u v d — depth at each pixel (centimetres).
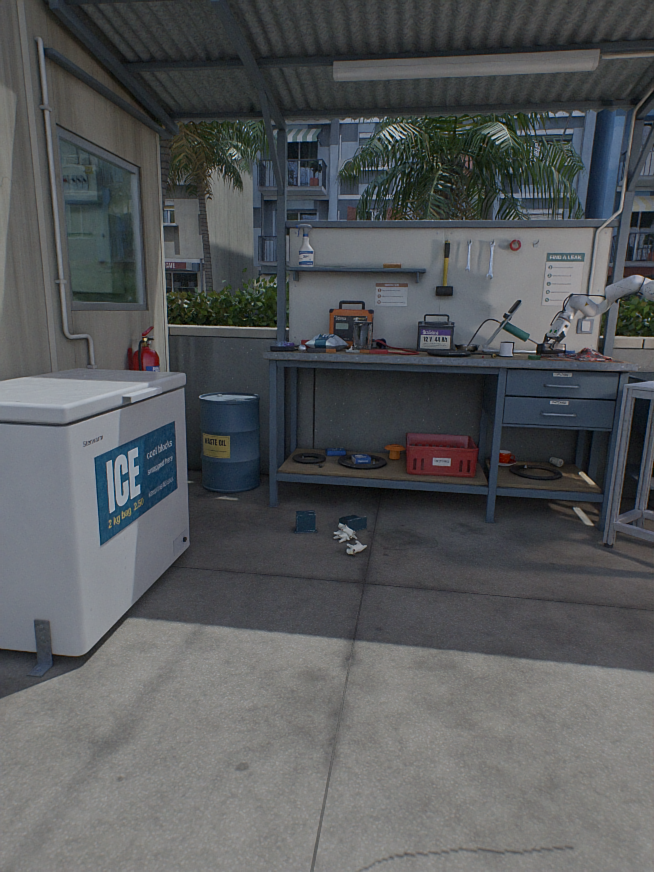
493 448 304.9
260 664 185.4
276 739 153.7
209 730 156.5
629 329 390.8
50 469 168.2
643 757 151.1
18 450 168.4
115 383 210.4
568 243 333.2
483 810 133.8
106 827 127.6
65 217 263.3
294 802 134.6
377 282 353.6
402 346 359.7
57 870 118.2
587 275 335.3
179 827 127.8
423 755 149.5
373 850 123.4
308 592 232.5
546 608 224.5
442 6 236.8
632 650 198.3
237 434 347.5
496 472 307.5
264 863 120.1
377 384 370.1
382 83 301.8
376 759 147.8
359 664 186.5
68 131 262.9
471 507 337.4
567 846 125.7
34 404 165.2
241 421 347.0
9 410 166.1
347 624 209.7
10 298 228.4
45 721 159.0
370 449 380.1
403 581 243.7
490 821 131.0
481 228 338.3
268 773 142.7
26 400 170.1
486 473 372.0
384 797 136.5
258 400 356.2
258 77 282.1
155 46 276.2
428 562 262.6
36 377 221.8
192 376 387.7
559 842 126.5
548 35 255.8
